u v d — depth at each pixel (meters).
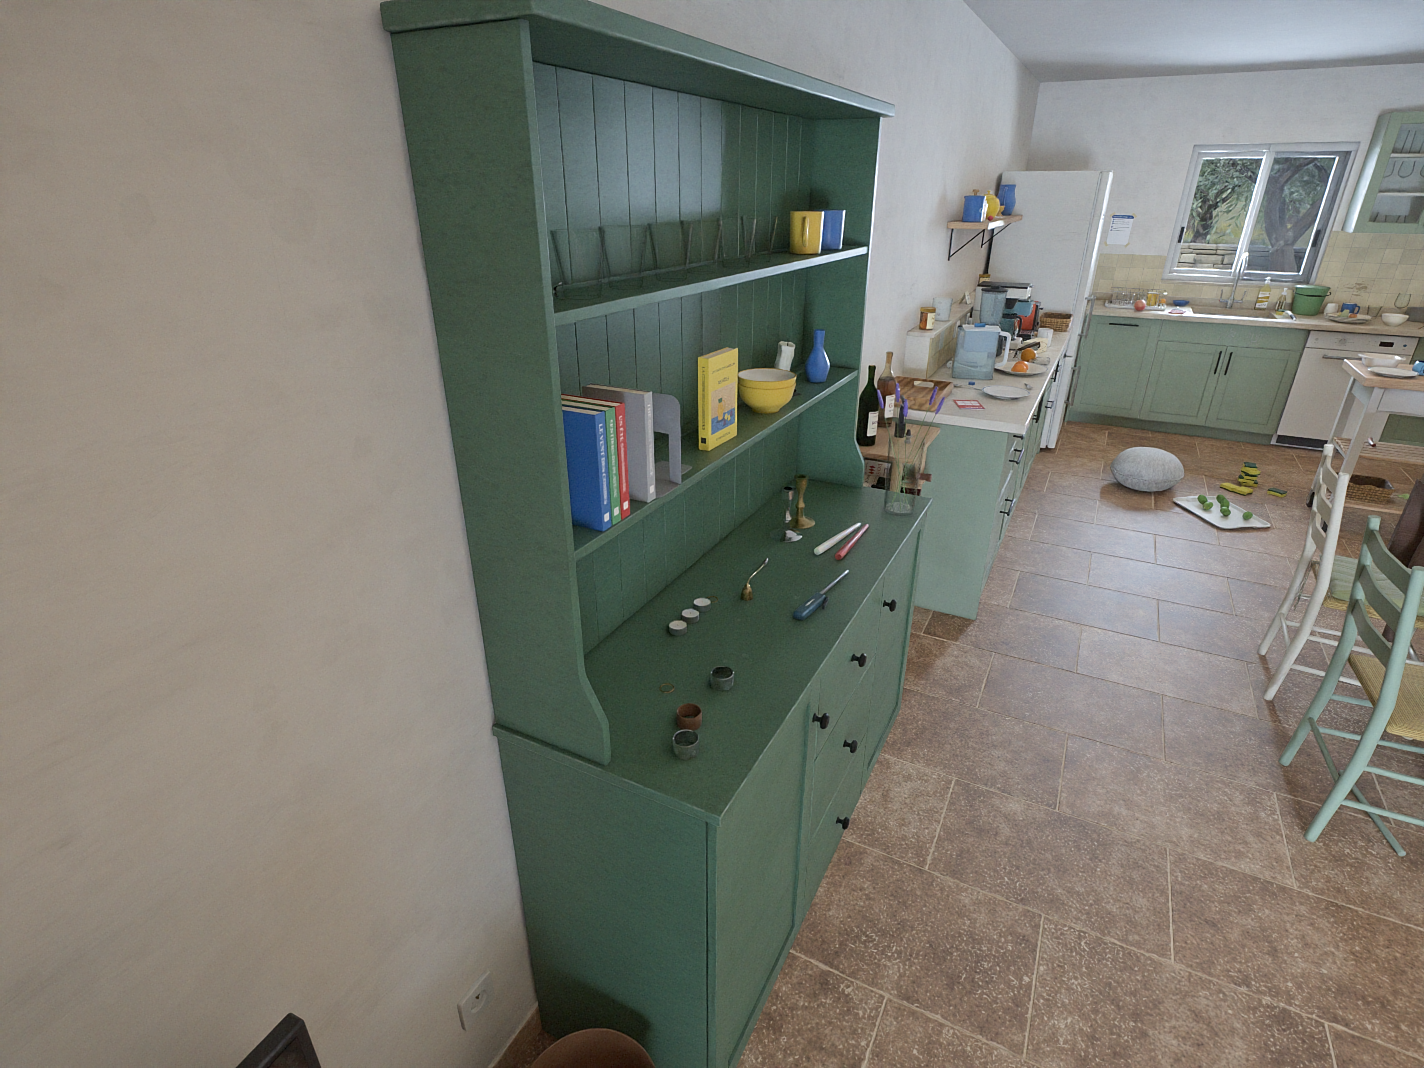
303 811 1.020
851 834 2.220
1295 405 5.364
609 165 1.289
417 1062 1.346
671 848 1.234
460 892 1.360
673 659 1.514
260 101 0.794
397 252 0.979
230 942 0.959
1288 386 5.356
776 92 1.448
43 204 0.652
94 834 0.789
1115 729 2.654
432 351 1.062
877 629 1.990
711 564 1.895
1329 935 1.924
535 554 1.121
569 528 1.081
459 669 1.242
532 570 1.137
